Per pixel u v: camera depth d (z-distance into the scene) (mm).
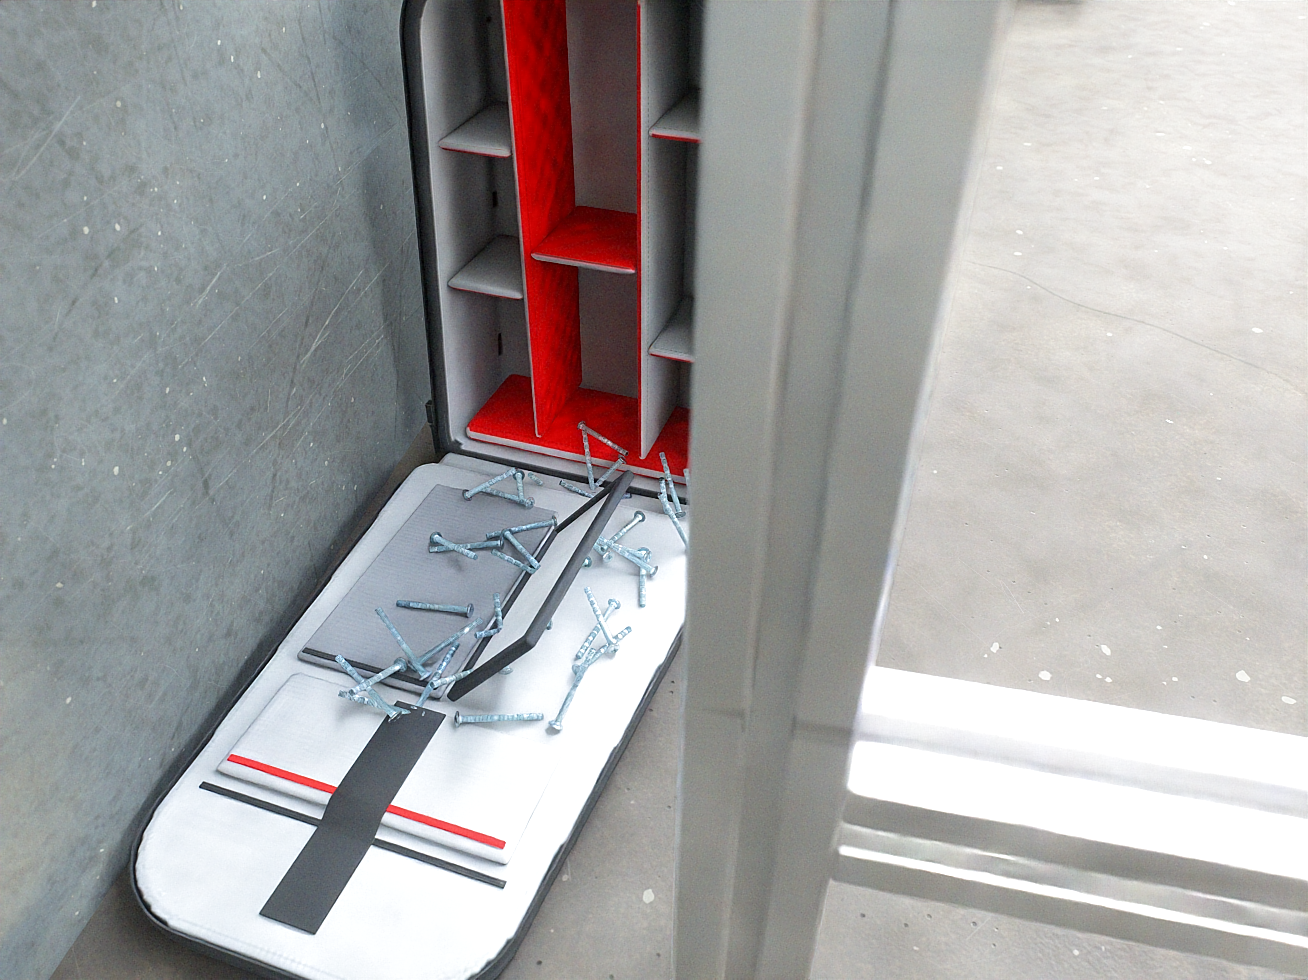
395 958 456
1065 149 1268
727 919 344
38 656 436
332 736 541
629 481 614
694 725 284
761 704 289
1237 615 652
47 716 446
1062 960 479
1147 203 1143
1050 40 1627
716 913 341
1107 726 303
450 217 669
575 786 525
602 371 782
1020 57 1559
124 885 507
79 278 430
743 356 209
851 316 199
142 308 470
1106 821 279
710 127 182
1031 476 762
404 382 763
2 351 396
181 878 486
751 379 212
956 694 312
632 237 662
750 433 220
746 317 203
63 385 429
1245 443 794
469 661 578
